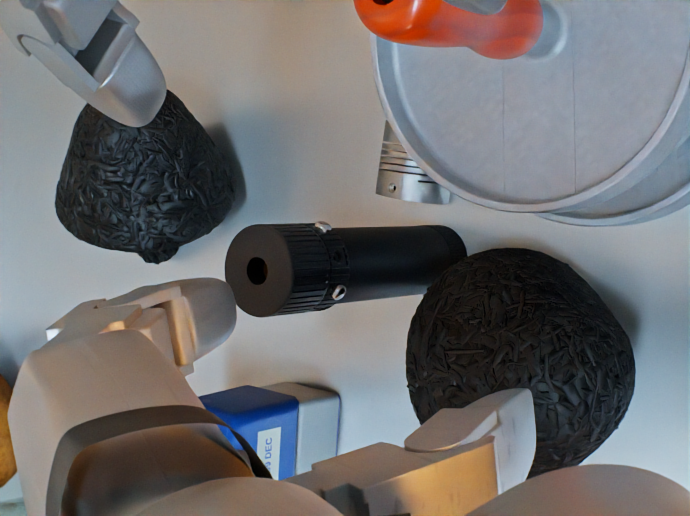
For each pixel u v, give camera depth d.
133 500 0.189
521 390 0.272
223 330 0.327
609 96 0.343
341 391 0.493
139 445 0.201
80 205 0.484
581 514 0.152
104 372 0.222
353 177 0.483
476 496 0.231
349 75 0.482
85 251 0.601
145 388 0.216
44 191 0.623
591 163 0.348
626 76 0.339
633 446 0.406
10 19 0.285
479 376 0.357
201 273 0.544
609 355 0.346
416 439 0.240
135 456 0.198
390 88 0.389
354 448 0.490
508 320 0.356
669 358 0.395
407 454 0.232
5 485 0.665
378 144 0.474
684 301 0.391
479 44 0.322
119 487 0.192
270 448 0.452
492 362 0.352
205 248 0.542
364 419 0.485
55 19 0.279
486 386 0.354
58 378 0.221
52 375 0.223
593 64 0.346
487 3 0.235
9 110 0.643
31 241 0.633
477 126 0.374
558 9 0.352
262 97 0.514
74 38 0.286
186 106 0.546
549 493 0.162
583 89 0.348
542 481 0.167
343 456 0.236
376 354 0.480
